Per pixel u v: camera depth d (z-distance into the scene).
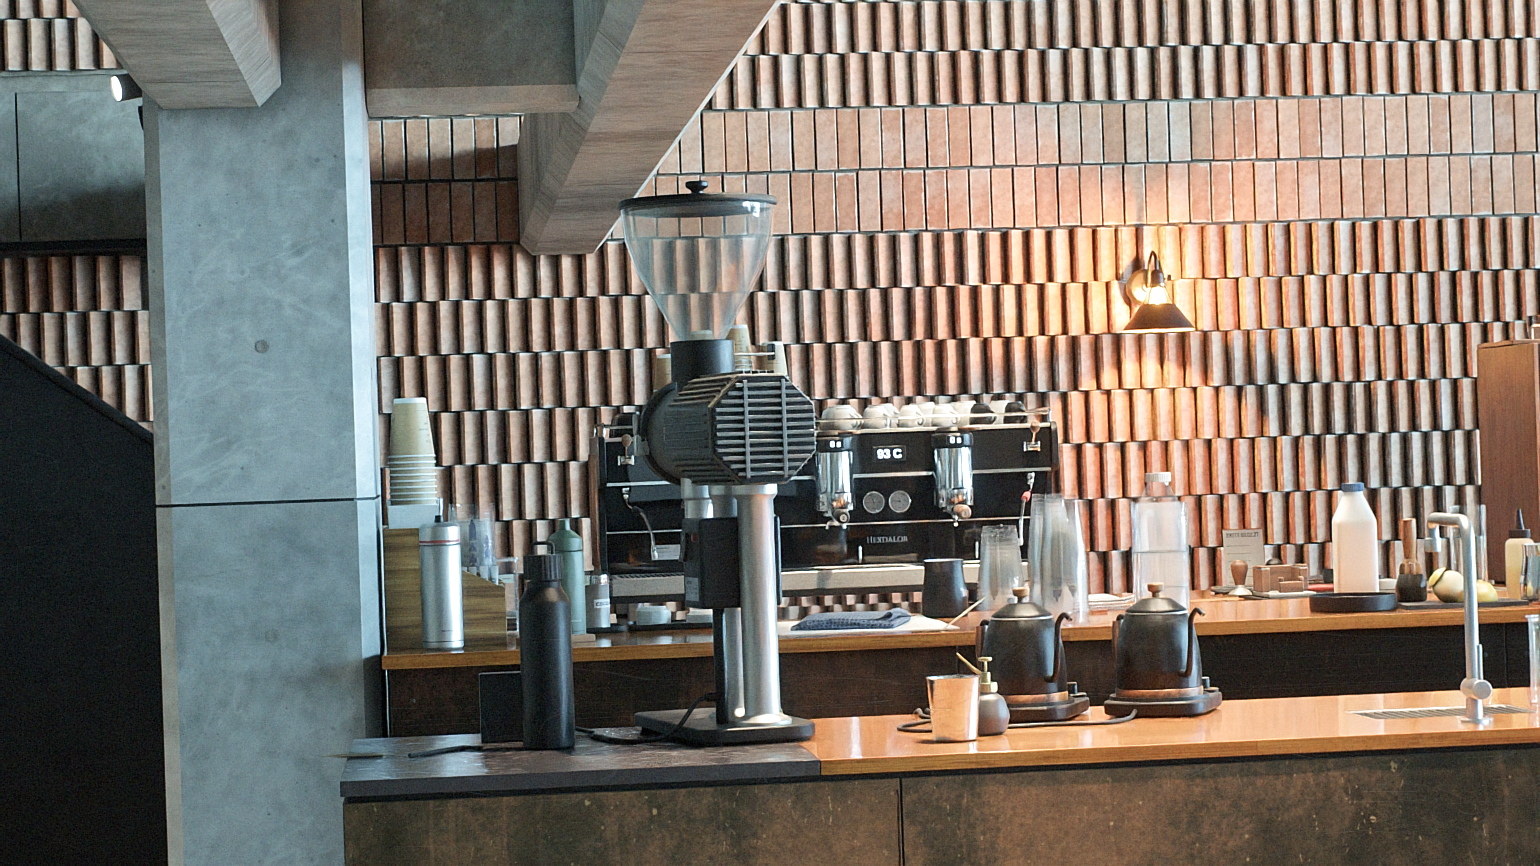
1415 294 10.589
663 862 3.987
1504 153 10.652
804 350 10.390
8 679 7.861
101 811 7.882
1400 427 10.575
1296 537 10.535
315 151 5.593
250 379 5.577
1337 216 10.567
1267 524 10.549
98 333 10.136
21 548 7.867
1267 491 10.535
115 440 7.894
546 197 8.301
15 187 9.945
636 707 5.614
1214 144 10.523
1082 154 10.478
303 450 5.586
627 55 5.270
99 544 7.888
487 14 6.046
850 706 5.654
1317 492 10.544
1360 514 6.211
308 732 5.583
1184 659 4.442
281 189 5.586
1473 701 4.190
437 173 10.250
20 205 9.946
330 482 5.591
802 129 10.380
